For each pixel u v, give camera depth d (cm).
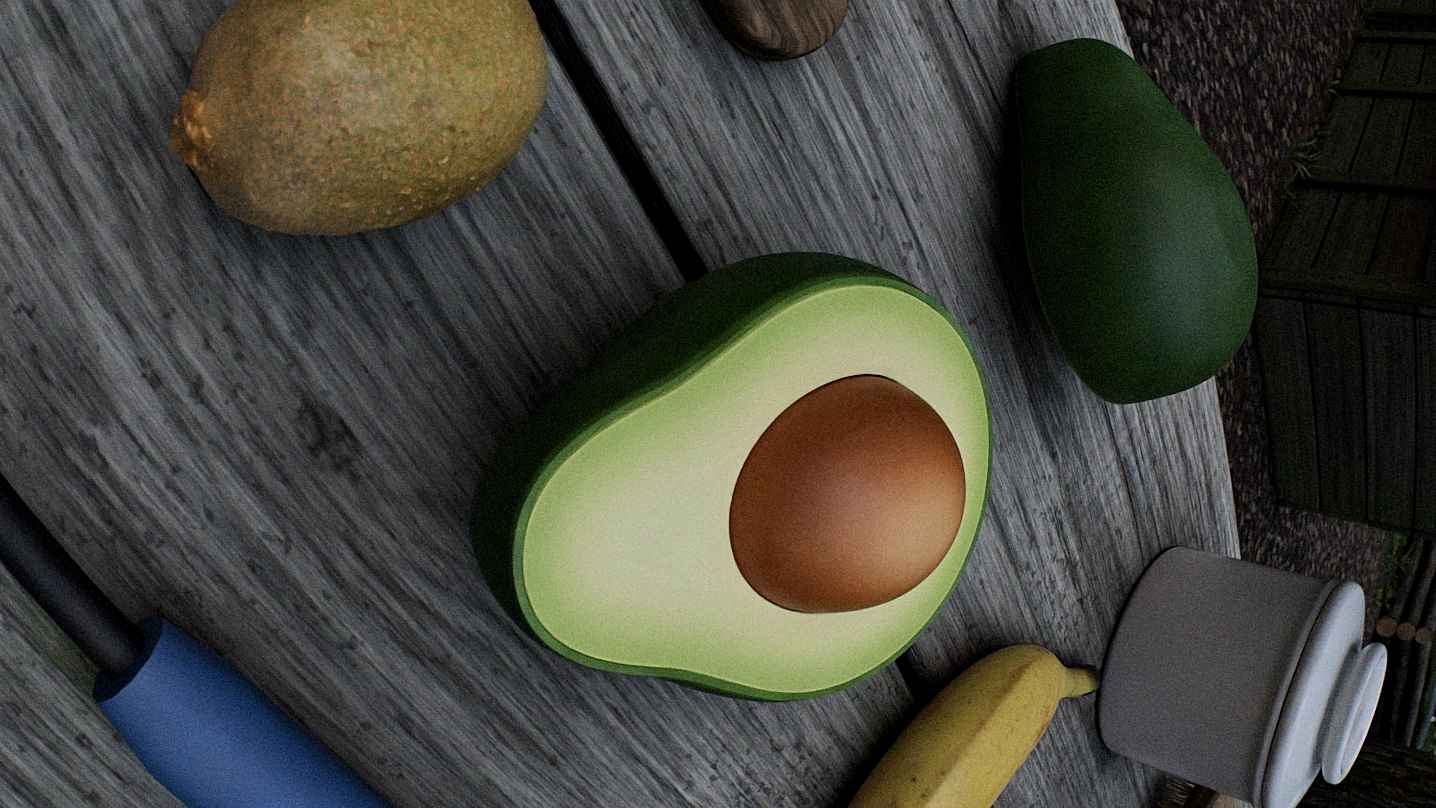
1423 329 159.9
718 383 15.0
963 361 18.7
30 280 12.1
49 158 11.9
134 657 12.2
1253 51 186.6
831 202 22.4
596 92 18.6
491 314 17.5
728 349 15.0
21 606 12.5
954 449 16.6
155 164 13.2
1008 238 26.9
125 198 12.9
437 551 17.5
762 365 15.5
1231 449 197.4
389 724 17.3
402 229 16.2
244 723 13.0
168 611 14.3
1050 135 24.0
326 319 15.6
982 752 24.6
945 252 25.2
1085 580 32.8
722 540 15.5
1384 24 259.2
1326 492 209.9
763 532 15.2
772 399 15.7
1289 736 27.9
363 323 16.0
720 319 15.3
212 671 12.9
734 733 23.0
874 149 23.0
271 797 13.1
